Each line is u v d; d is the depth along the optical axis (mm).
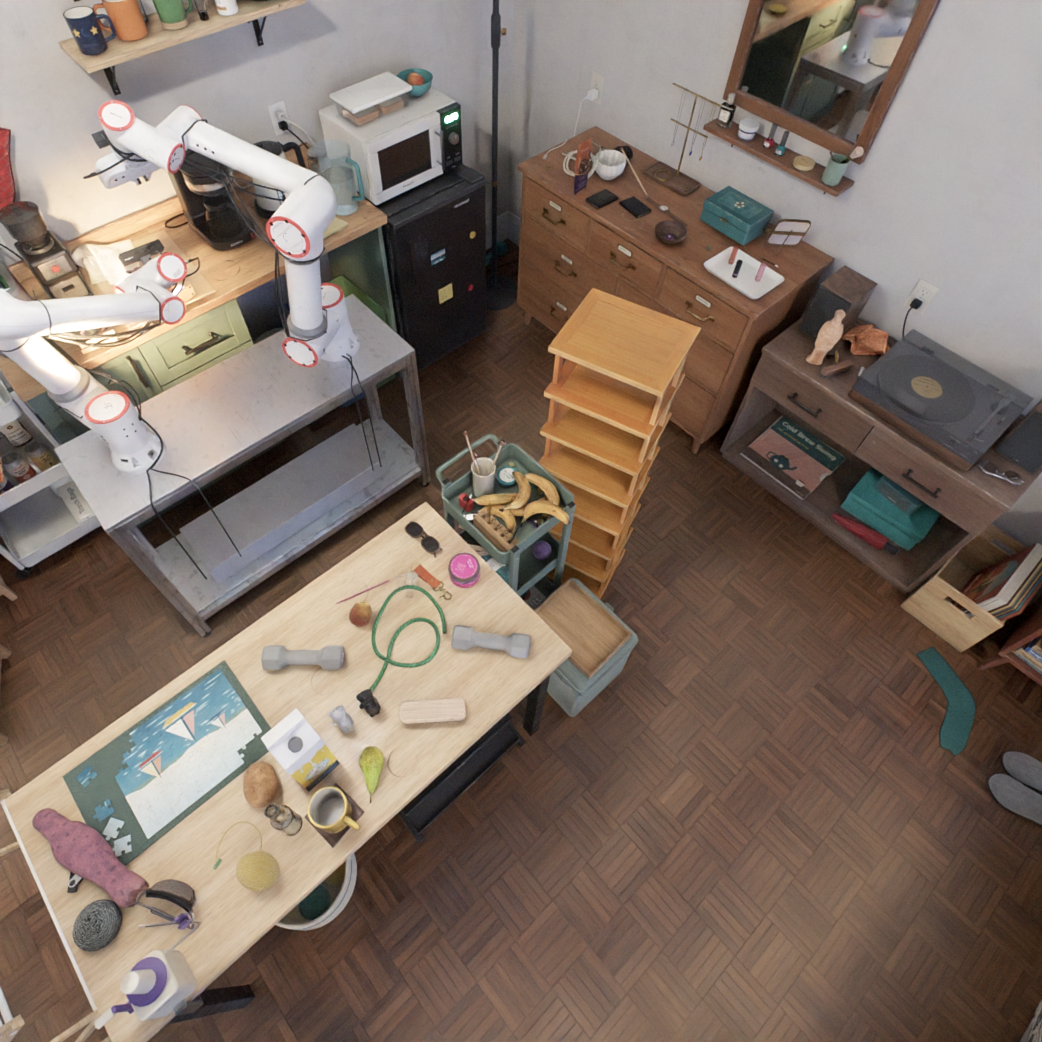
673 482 2957
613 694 2438
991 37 1810
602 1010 1938
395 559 1896
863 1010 1946
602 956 2008
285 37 2401
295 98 2565
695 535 2810
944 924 2064
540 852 2157
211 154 1765
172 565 2538
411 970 1984
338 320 2123
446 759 1603
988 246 2092
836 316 2222
